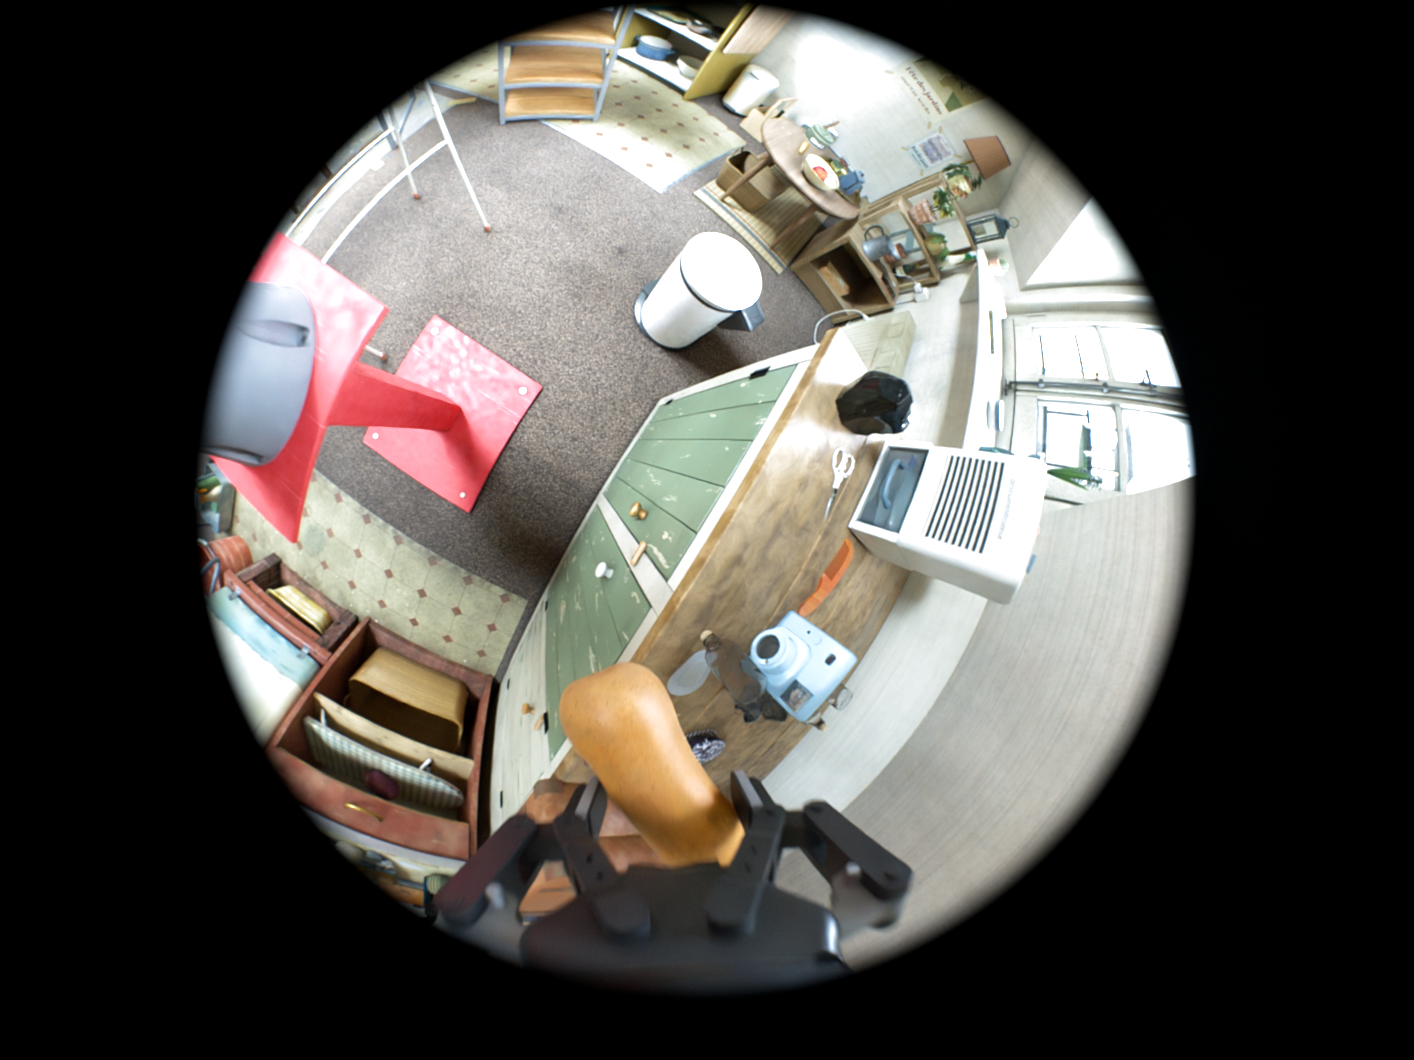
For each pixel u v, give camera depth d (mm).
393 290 510
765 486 313
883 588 519
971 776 191
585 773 288
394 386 356
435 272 574
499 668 965
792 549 353
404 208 393
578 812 69
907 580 588
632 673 119
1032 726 154
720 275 632
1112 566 133
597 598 535
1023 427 476
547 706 466
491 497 868
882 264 953
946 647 431
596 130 601
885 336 876
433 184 410
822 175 609
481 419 792
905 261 1140
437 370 679
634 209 823
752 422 417
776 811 71
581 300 856
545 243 730
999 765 162
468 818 353
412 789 351
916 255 1073
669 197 861
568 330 866
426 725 701
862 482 399
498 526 896
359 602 633
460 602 858
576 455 980
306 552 482
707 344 1107
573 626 566
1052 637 204
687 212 915
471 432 785
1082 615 163
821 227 1238
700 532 374
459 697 767
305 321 92
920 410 764
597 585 570
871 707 486
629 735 95
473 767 518
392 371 600
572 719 97
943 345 760
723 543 303
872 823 274
